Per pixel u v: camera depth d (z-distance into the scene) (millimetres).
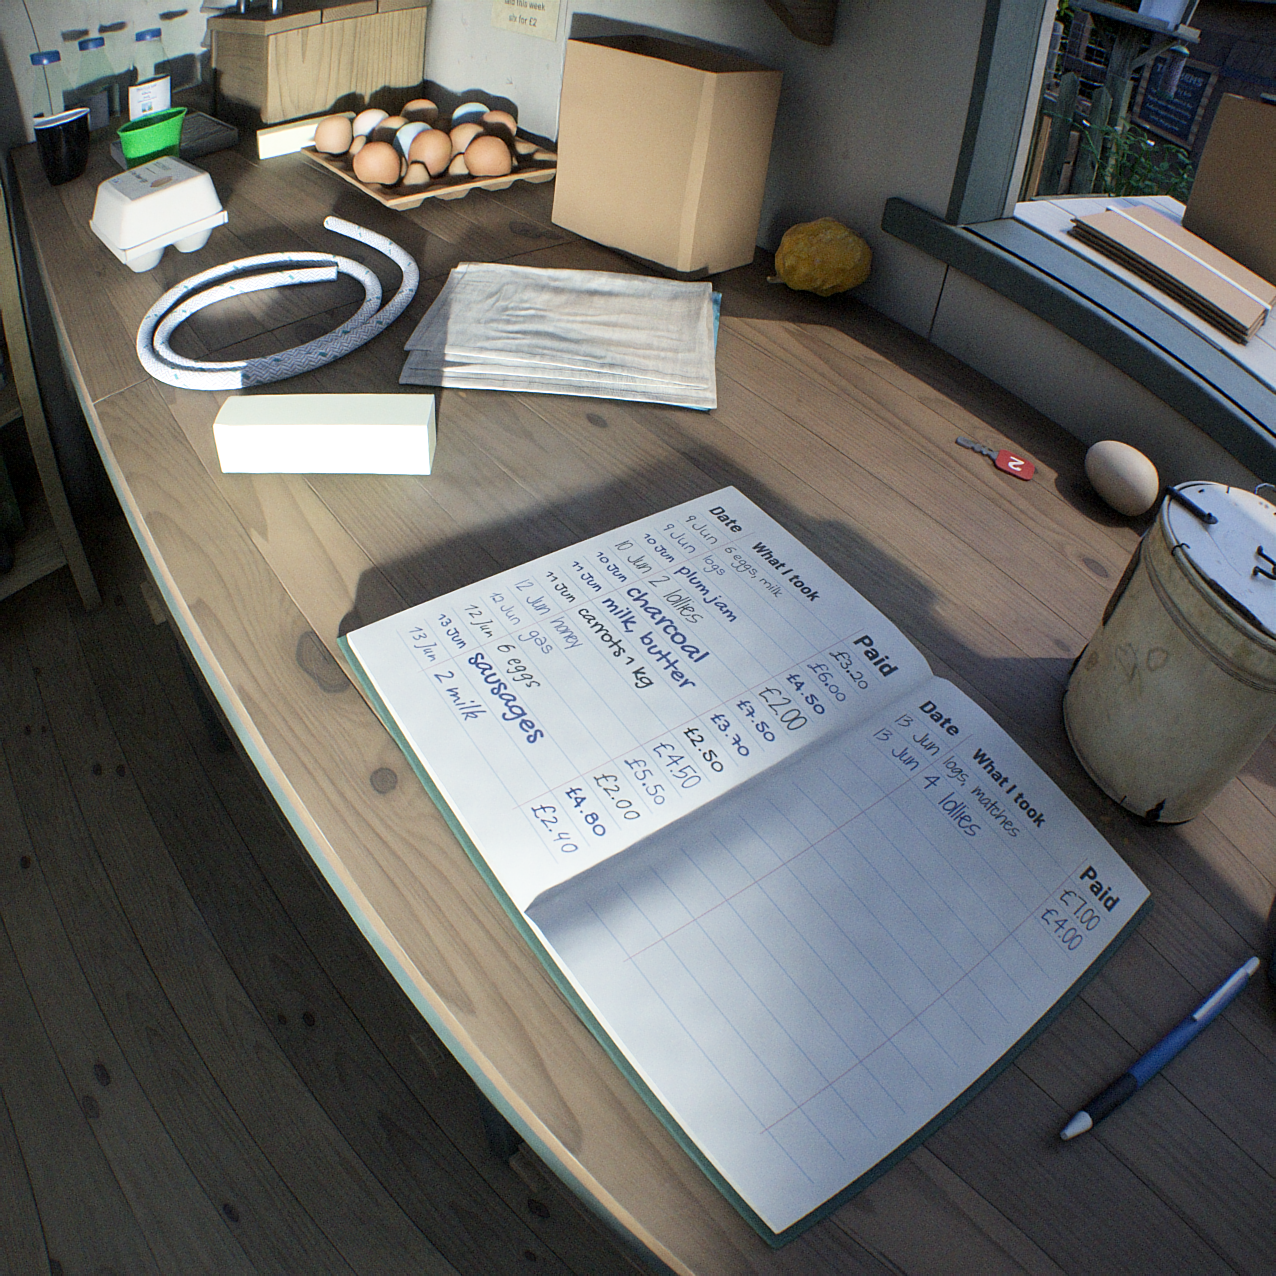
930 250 607
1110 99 2241
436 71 999
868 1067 275
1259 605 289
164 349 551
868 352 631
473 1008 292
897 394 593
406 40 952
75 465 1682
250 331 593
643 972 295
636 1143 262
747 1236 237
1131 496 502
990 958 305
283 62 866
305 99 927
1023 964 303
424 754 351
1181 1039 271
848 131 620
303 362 545
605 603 418
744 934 308
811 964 301
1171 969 306
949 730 379
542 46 833
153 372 538
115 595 1606
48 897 1147
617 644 400
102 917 1148
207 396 533
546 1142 280
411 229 728
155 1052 1014
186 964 1126
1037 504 523
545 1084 275
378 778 355
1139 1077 261
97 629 1541
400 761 362
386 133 814
